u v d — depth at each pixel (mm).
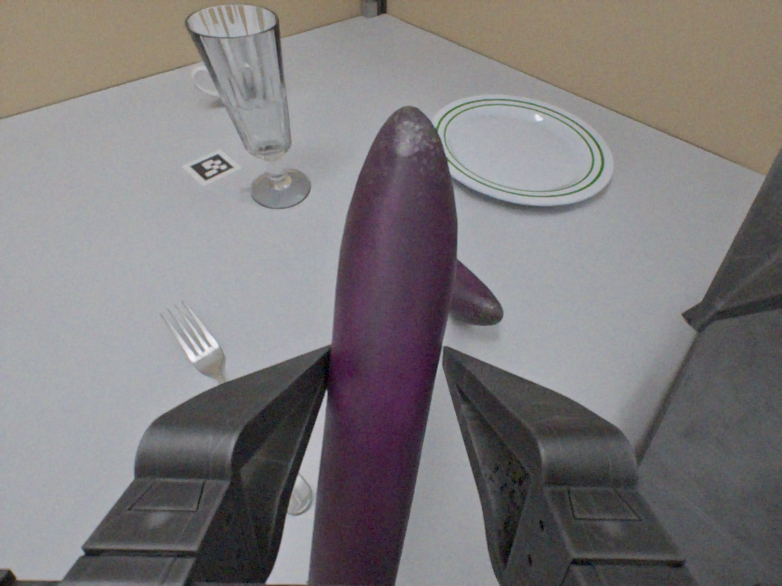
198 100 538
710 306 67
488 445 105
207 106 529
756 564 203
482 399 97
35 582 53
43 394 273
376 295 115
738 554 205
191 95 545
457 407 122
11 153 442
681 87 504
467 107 526
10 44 449
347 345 119
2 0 424
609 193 453
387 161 112
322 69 618
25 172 422
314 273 355
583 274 371
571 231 409
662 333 333
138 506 60
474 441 106
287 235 383
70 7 466
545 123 528
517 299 348
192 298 330
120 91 542
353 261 120
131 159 446
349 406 117
